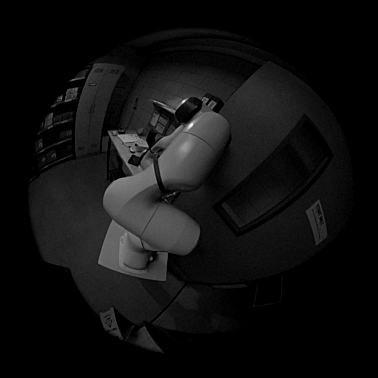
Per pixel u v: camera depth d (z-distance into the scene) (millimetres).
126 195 157
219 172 431
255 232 392
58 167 658
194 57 468
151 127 1189
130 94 1191
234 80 510
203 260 659
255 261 413
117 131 928
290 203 273
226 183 425
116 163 1506
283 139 237
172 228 180
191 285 1068
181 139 170
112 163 1625
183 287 998
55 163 595
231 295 1134
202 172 182
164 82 825
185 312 689
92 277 446
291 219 278
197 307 808
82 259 497
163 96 932
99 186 1213
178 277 1083
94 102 613
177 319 556
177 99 875
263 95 208
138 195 158
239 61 323
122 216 156
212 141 170
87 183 1075
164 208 194
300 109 131
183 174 166
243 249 446
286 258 295
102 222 976
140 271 331
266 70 116
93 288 346
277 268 328
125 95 1188
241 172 375
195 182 182
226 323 590
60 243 333
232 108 308
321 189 166
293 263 262
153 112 1082
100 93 564
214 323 587
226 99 656
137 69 742
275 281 1854
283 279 908
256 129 288
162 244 175
